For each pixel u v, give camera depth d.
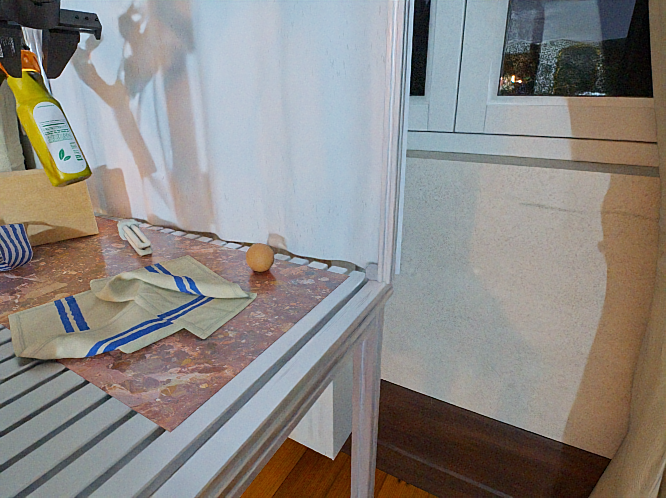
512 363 0.773
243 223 0.661
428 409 0.908
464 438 0.875
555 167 0.636
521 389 0.781
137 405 0.306
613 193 0.592
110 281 0.452
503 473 0.856
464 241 0.742
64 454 0.261
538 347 0.734
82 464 0.254
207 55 0.568
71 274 0.546
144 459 0.259
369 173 0.510
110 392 0.320
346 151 0.528
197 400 0.313
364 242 0.551
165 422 0.290
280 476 1.039
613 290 0.636
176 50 0.613
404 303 0.858
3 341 0.390
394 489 1.001
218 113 0.597
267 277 0.536
